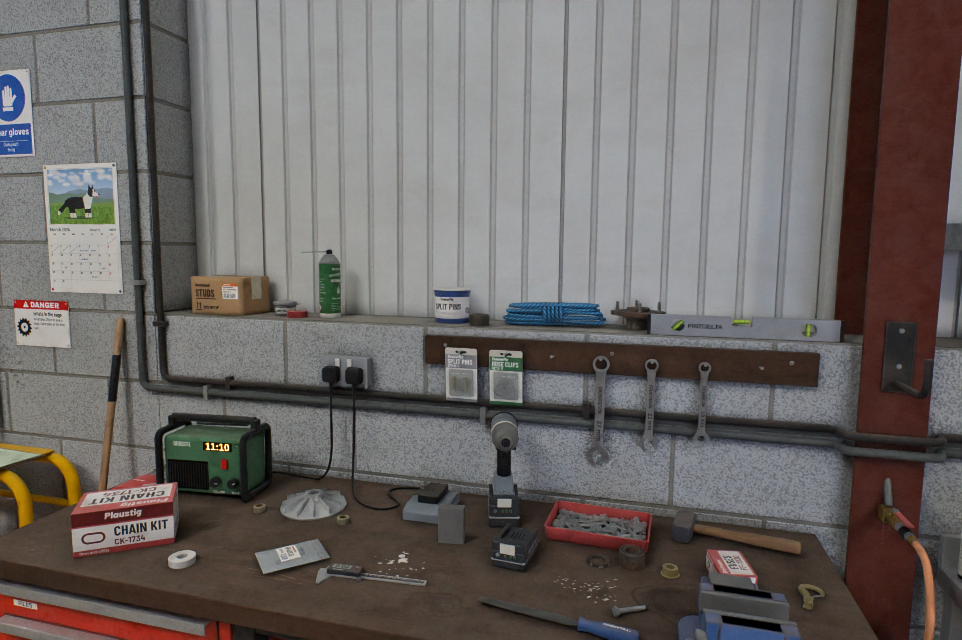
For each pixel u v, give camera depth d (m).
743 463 1.516
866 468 1.402
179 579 1.251
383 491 1.718
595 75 1.708
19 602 1.379
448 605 1.167
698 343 1.516
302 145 1.968
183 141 2.037
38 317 2.078
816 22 1.549
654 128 1.678
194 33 2.033
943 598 1.428
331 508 1.574
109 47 1.894
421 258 1.898
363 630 1.095
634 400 1.572
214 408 1.926
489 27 1.770
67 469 2.000
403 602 1.176
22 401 2.141
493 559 1.309
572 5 1.703
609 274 1.750
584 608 1.161
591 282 1.771
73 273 2.020
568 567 1.312
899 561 1.403
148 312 1.961
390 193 1.904
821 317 1.619
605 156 1.720
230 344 1.886
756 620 0.869
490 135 1.802
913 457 1.349
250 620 1.160
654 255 1.712
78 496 2.014
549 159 1.762
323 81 1.926
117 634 1.310
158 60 1.921
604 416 1.601
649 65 1.665
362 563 1.321
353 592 1.209
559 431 1.634
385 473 1.790
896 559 1.404
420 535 1.454
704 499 1.550
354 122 1.912
